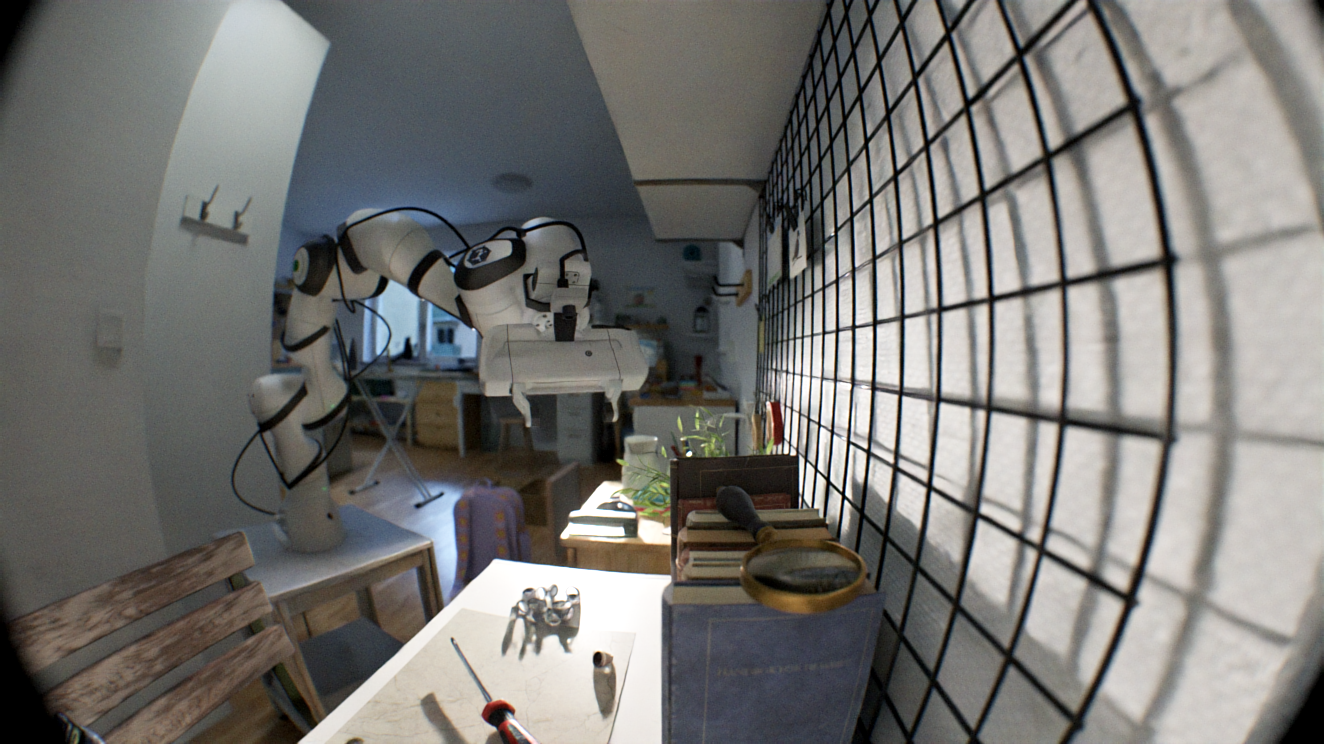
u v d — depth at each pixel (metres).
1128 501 0.096
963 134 0.208
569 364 0.520
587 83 2.232
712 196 1.121
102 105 0.294
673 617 0.228
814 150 0.550
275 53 0.990
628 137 0.795
